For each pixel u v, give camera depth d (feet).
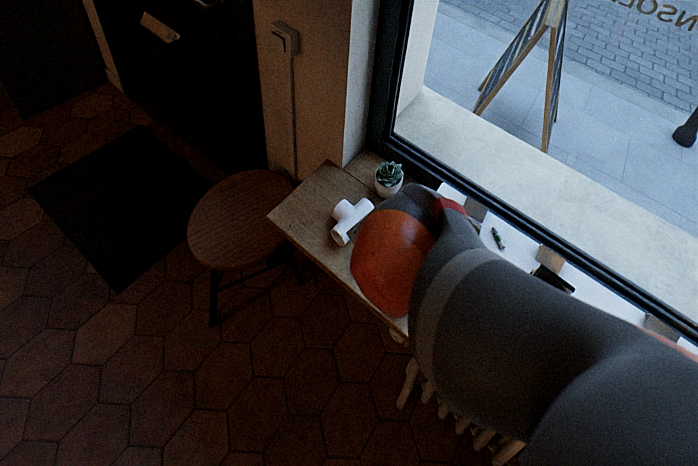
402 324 2.895
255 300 4.557
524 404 1.081
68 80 6.245
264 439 3.675
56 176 5.322
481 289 1.254
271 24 3.341
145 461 3.449
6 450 3.371
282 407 3.870
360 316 4.602
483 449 3.865
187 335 4.197
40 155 5.536
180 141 6.085
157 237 4.916
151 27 4.800
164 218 5.114
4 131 5.739
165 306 4.371
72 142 5.776
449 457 3.782
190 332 4.222
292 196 3.559
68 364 3.869
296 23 3.326
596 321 1.146
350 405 3.963
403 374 4.234
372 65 3.559
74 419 3.579
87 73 6.449
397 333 2.902
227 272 4.742
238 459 3.548
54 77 6.059
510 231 3.387
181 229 5.040
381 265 1.639
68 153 5.628
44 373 3.787
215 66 4.557
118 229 4.917
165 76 5.523
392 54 3.378
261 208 4.031
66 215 4.948
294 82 3.717
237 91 4.461
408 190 1.982
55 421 3.551
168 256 4.776
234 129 4.930
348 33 3.023
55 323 4.098
